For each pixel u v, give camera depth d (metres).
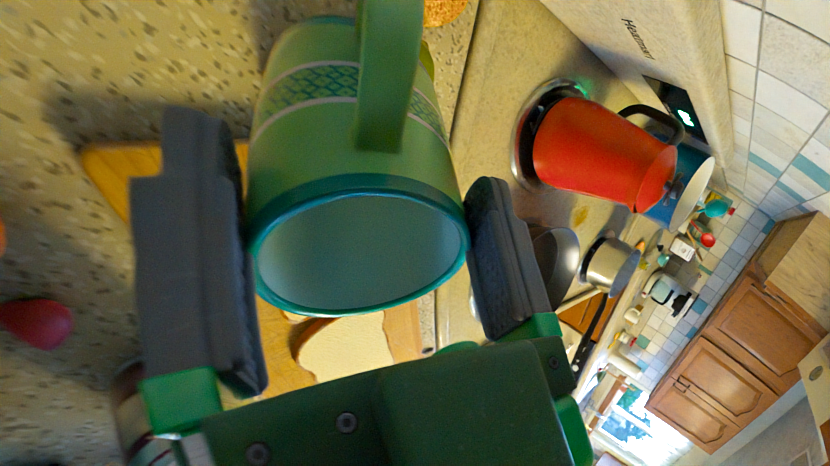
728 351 1.706
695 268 1.735
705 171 0.552
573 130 0.238
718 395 1.907
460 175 0.221
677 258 1.736
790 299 0.752
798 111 0.206
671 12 0.092
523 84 0.188
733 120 0.355
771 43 0.120
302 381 0.176
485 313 0.102
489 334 0.104
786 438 1.852
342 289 0.089
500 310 0.099
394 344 0.282
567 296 0.776
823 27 0.077
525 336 0.099
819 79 0.131
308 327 0.159
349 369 0.221
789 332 1.436
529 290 0.093
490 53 0.127
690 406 2.067
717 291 1.770
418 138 0.053
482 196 0.087
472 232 0.096
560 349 0.090
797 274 0.697
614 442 3.300
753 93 0.226
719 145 0.407
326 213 0.075
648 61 0.182
